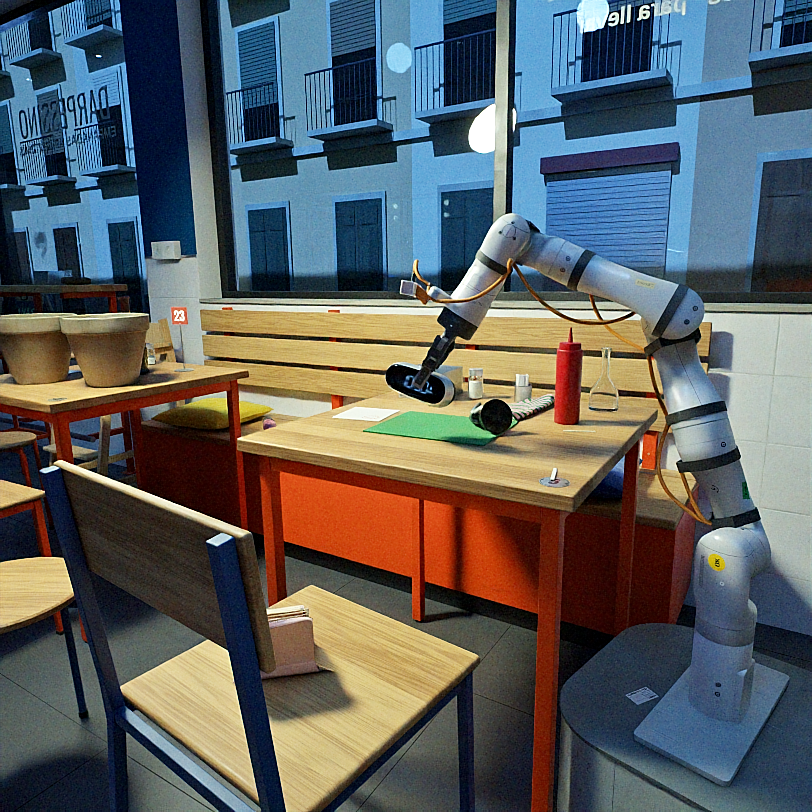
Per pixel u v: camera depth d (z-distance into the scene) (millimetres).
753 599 1900
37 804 1276
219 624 658
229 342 2850
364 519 2112
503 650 1780
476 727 1478
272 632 892
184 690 919
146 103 2930
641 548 1620
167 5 2743
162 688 925
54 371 1963
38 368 1928
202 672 961
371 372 2516
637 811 980
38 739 1457
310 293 2778
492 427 1248
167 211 2990
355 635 1055
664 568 1598
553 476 987
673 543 1574
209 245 2992
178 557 672
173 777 1341
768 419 1789
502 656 1752
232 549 582
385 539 2079
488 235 1102
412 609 1929
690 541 1867
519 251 1093
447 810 1249
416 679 938
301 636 914
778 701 1115
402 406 1552
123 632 1896
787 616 1858
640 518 1587
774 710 1092
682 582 1797
